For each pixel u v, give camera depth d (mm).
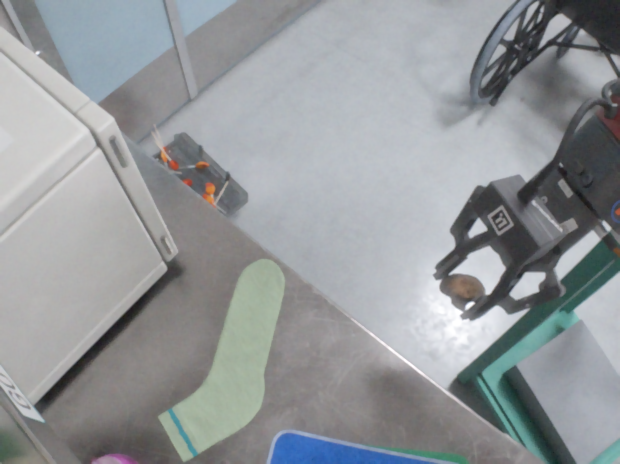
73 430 572
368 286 1625
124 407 587
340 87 2015
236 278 665
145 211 540
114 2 1403
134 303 649
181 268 672
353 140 1891
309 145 1881
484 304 498
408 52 2112
